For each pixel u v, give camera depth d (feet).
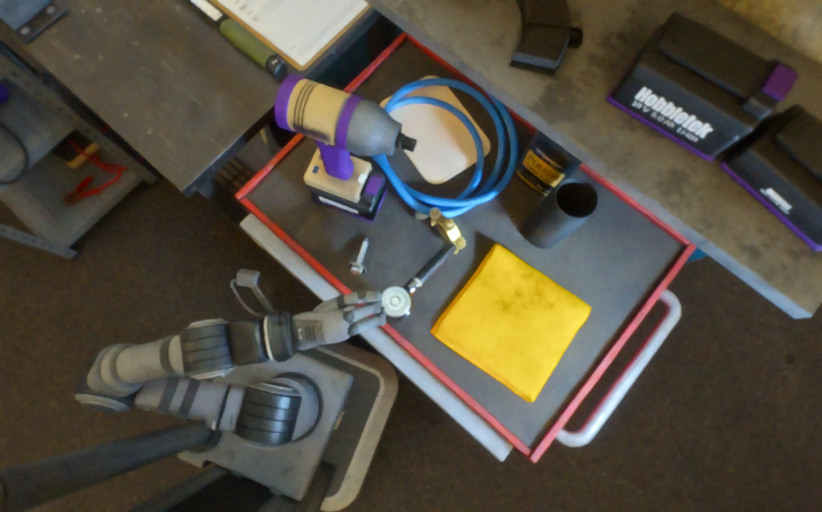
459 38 1.486
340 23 2.656
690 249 2.396
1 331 5.233
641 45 1.478
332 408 3.117
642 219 2.469
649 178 1.362
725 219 1.329
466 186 2.519
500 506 4.769
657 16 1.505
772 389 5.054
